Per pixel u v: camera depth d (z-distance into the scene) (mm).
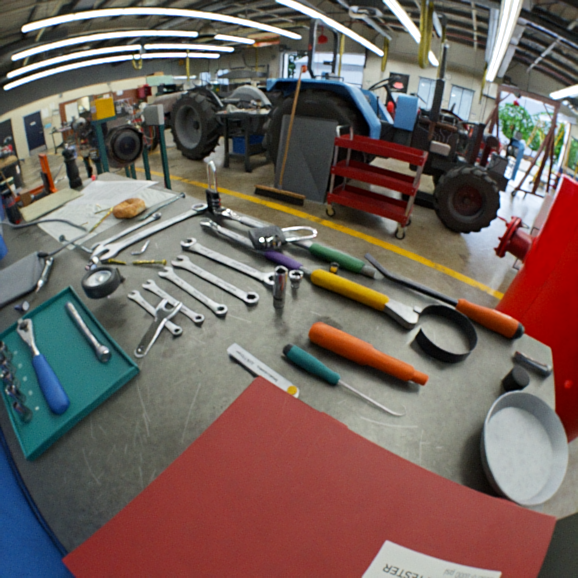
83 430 223
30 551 79
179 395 274
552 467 166
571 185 644
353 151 2453
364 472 177
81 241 514
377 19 6892
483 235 2591
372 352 303
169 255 478
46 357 280
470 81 7939
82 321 321
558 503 544
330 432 204
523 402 237
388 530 139
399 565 115
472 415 257
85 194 754
